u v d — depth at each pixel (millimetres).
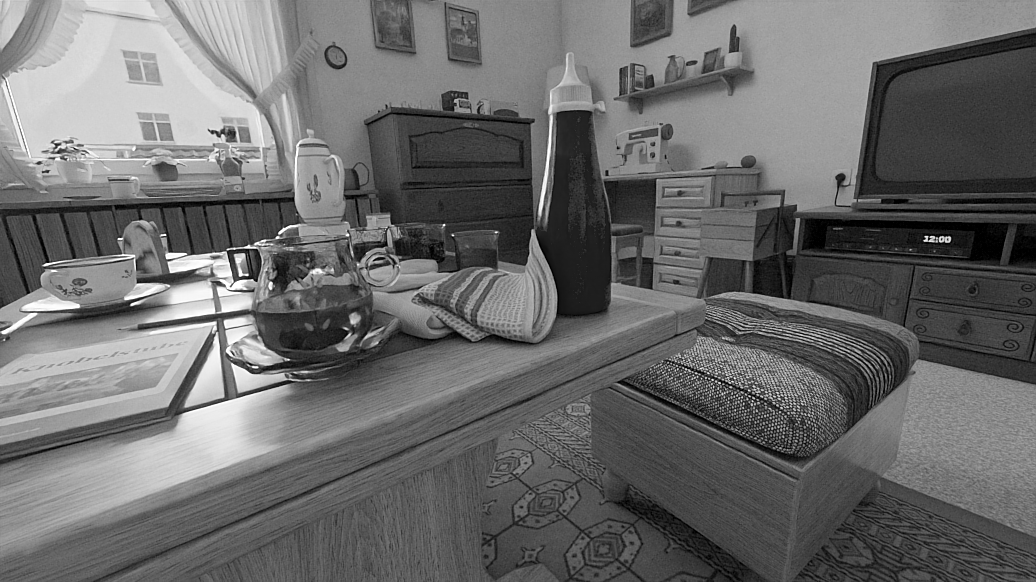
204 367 348
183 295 631
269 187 2296
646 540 822
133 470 215
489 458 533
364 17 2448
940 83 1407
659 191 2320
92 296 531
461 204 2517
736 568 753
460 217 2527
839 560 760
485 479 534
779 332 758
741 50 2314
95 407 265
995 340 1392
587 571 761
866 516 855
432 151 2354
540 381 334
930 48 1739
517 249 2838
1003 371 1405
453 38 2781
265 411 269
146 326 465
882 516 853
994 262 1411
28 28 1657
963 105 1371
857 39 1918
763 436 588
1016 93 1281
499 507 925
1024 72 1264
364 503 437
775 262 2103
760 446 607
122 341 394
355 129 2516
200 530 207
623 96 2795
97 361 345
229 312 499
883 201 1590
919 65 1436
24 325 504
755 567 633
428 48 2706
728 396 620
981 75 1332
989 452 1041
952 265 1445
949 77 1389
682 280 2303
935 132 1434
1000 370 1410
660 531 841
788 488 571
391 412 263
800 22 2078
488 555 804
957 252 1466
